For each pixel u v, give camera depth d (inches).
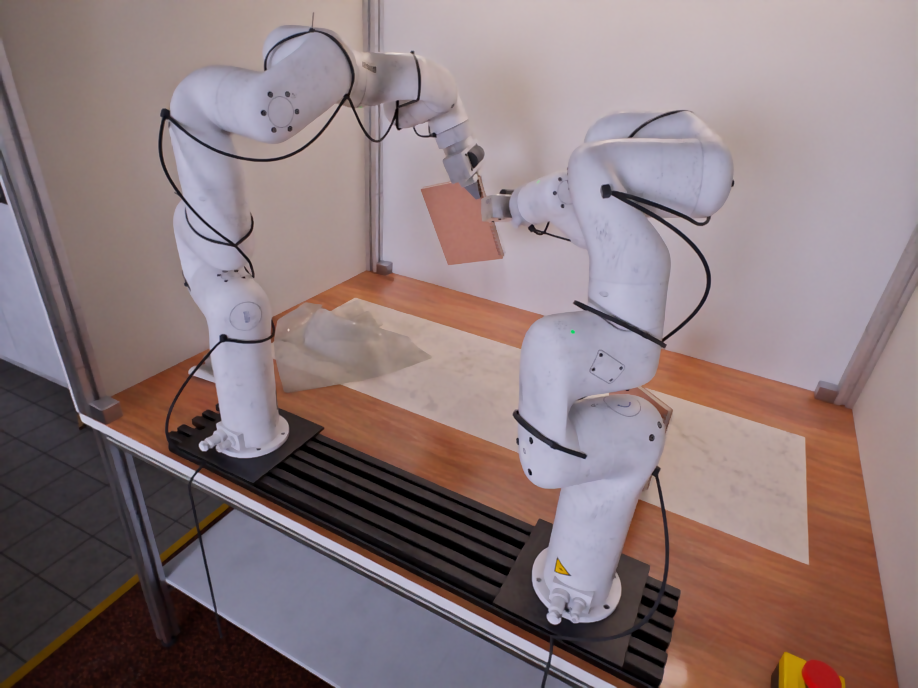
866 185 47.33
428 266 70.96
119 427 43.20
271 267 58.38
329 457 40.02
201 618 61.82
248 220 32.71
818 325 53.34
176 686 55.58
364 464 39.36
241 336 34.65
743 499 41.61
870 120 45.50
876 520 39.76
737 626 32.47
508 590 31.15
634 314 23.21
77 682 55.28
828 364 54.35
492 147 60.72
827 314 52.61
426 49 59.63
